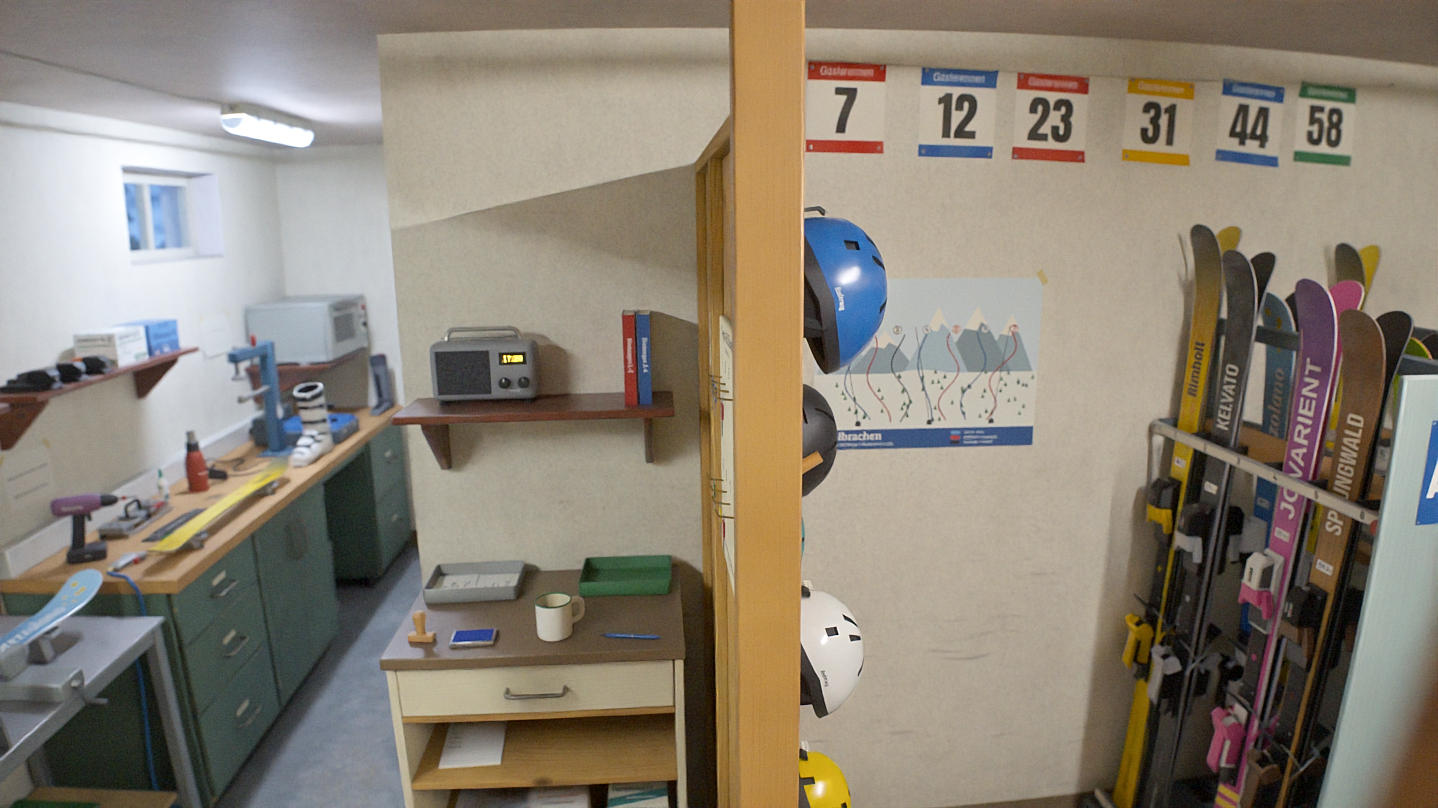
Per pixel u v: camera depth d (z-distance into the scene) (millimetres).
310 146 4526
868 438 2284
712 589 2277
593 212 2112
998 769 2543
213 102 2782
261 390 3656
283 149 4528
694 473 2274
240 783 2823
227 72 2319
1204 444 2088
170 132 3455
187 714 2508
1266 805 1810
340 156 4560
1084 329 2269
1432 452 1400
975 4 1810
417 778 1937
